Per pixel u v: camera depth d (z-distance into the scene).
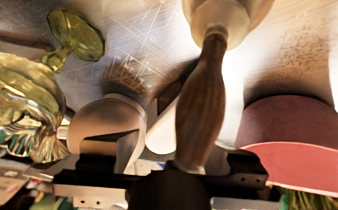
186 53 0.220
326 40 0.168
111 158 0.140
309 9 0.154
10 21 0.269
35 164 0.809
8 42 0.286
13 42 0.287
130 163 0.310
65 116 0.447
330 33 0.164
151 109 0.275
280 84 0.217
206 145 0.073
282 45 0.179
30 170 0.791
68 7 0.217
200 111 0.076
